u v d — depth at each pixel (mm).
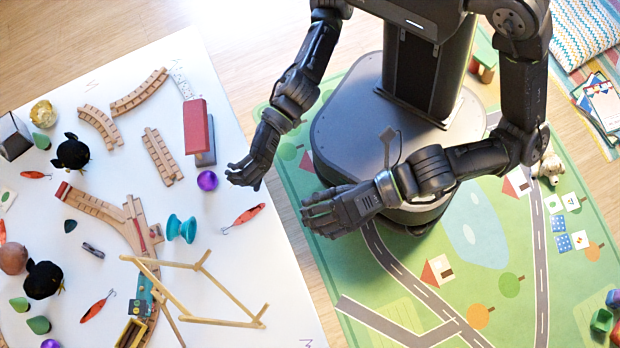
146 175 1132
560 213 1308
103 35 2151
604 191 1275
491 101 1515
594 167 1313
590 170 1316
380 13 840
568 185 1327
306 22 1861
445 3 685
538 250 1298
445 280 1371
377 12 845
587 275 1210
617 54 1394
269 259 979
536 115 754
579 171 1330
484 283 1326
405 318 1371
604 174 1292
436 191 723
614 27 1357
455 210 1434
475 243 1378
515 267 1308
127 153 1169
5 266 1080
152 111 1192
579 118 1386
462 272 1361
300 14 1884
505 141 790
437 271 1389
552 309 1220
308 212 802
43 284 1017
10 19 2411
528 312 1246
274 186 1657
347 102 1409
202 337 961
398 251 1450
